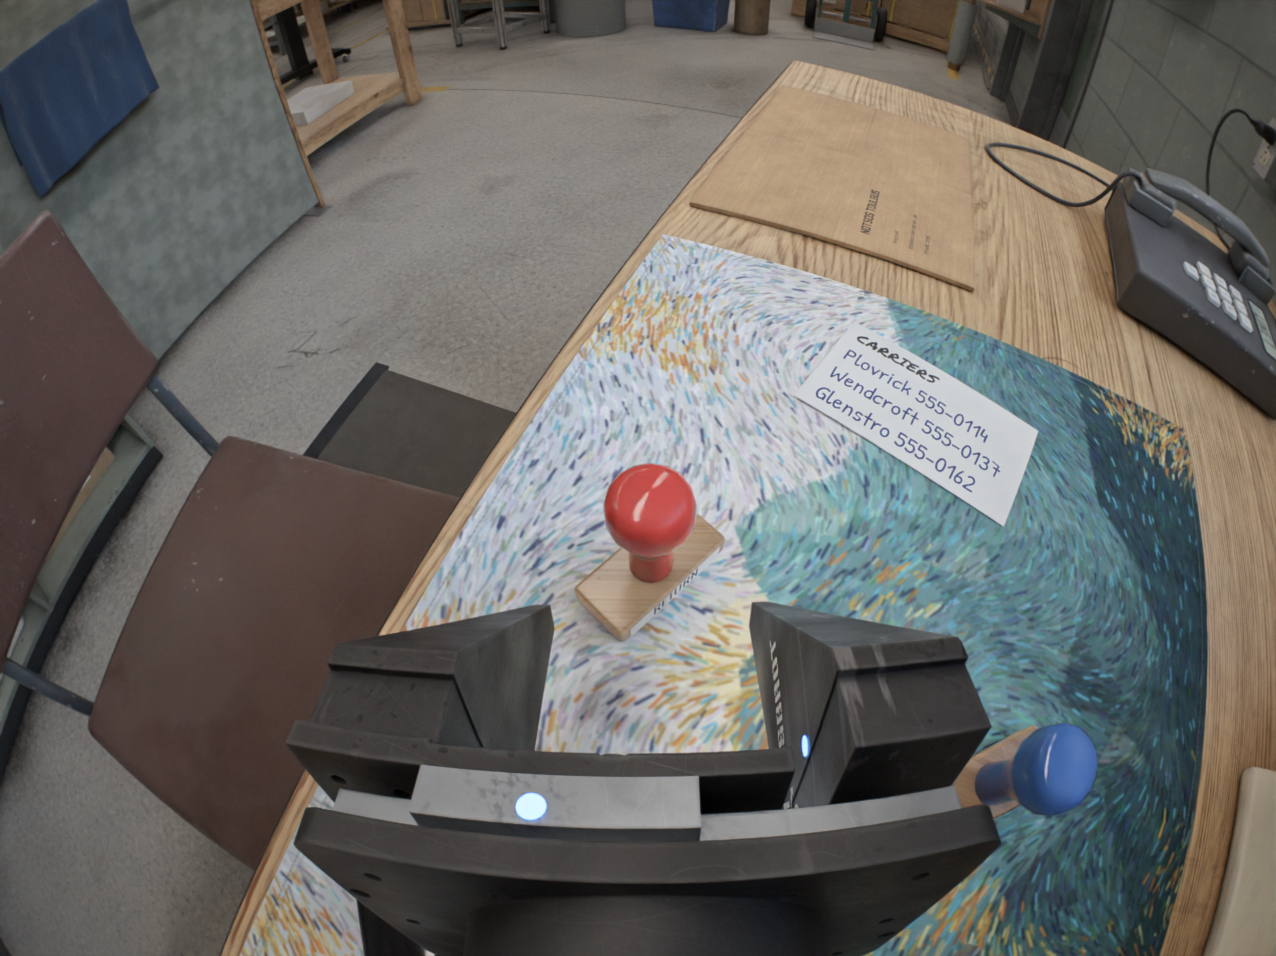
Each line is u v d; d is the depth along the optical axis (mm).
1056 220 421
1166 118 754
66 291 345
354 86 2176
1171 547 247
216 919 671
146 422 1289
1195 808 171
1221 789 172
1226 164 549
